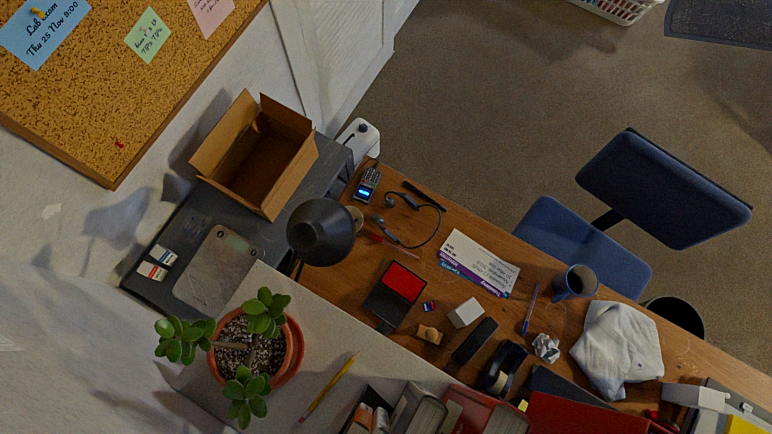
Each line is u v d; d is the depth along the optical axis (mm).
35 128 700
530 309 1165
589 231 1534
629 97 2189
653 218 1310
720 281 1944
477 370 1128
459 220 1236
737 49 2272
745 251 1982
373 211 1240
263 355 587
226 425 645
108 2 702
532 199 2038
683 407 1109
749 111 2175
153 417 529
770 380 1129
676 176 1149
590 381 1121
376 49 2017
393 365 672
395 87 2190
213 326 547
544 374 1080
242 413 478
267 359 586
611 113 2164
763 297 1927
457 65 2228
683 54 2260
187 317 1097
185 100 971
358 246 1212
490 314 1166
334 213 835
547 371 1080
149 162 996
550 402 586
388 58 2223
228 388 488
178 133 1034
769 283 1944
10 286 669
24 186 749
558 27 2297
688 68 2238
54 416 409
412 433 439
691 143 2124
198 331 509
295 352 675
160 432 502
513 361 1104
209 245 1112
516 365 1091
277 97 1364
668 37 2287
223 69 1062
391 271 1180
